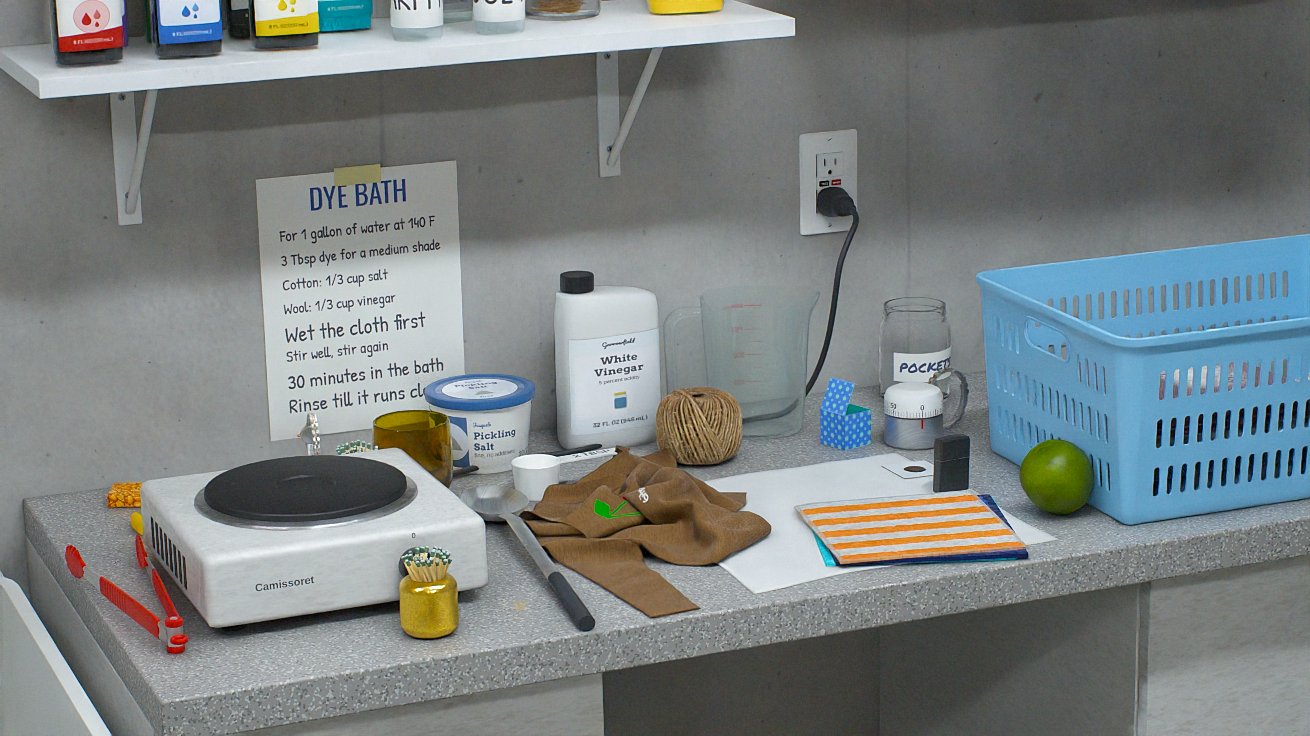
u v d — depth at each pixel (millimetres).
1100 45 3324
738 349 3077
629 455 2962
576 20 2942
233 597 2534
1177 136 3392
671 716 3313
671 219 3169
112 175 2922
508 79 3059
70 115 2892
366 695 2476
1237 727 2890
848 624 2643
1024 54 3289
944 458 2892
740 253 3210
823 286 3259
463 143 3057
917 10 3224
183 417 3009
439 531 2597
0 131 2869
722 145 3171
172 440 3010
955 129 3277
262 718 2444
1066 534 2777
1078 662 2956
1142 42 3344
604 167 3119
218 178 2964
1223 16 3377
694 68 3138
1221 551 2783
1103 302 3069
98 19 2704
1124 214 3389
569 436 3067
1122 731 2890
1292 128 3450
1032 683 3054
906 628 3321
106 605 2639
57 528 2861
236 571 2531
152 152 2932
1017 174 3321
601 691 2607
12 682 2800
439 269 3077
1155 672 2836
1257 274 3131
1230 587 2847
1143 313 3088
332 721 2514
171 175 2945
